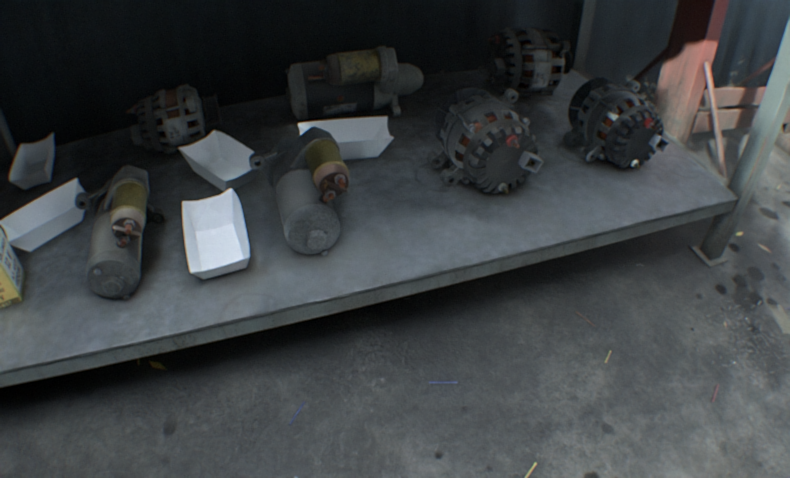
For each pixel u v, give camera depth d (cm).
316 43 106.5
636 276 92.1
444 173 80.6
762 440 64.9
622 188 83.9
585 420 70.1
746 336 80.5
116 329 60.2
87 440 65.5
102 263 59.0
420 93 109.3
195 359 77.7
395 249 71.7
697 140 134.1
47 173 83.9
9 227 71.9
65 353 56.8
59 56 86.9
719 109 152.8
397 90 98.4
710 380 74.1
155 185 83.8
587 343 80.6
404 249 71.7
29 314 61.3
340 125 91.8
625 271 93.1
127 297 62.9
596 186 84.1
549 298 88.1
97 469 62.3
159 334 59.9
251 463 65.1
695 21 98.6
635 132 80.9
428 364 78.0
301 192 68.7
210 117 90.3
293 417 70.6
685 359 77.5
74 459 62.9
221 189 82.0
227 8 94.5
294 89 92.2
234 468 64.4
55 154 93.8
